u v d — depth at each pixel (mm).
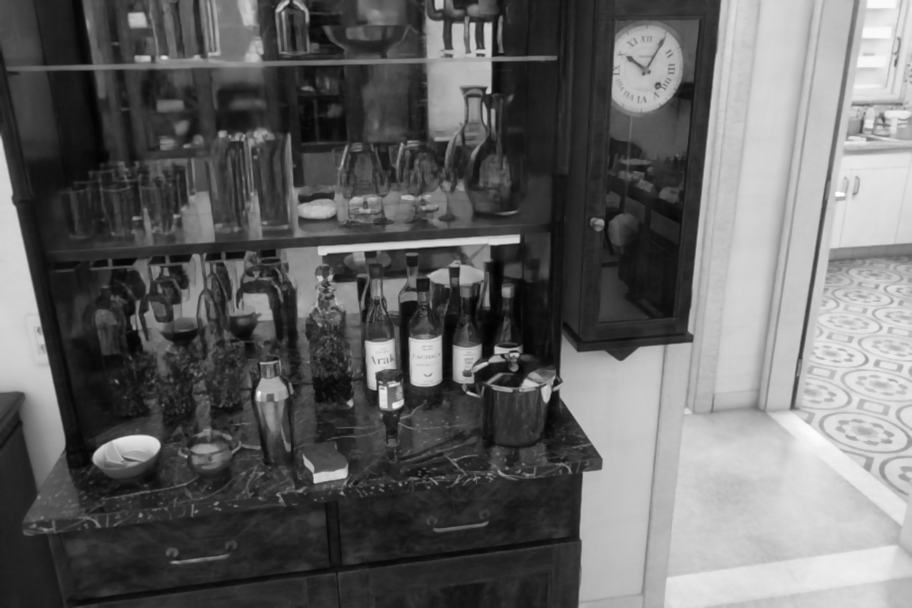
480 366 1587
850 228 5740
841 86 3162
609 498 2196
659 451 2158
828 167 3280
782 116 3182
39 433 1823
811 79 3092
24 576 1749
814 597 2444
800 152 3194
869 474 3103
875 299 5050
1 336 1730
